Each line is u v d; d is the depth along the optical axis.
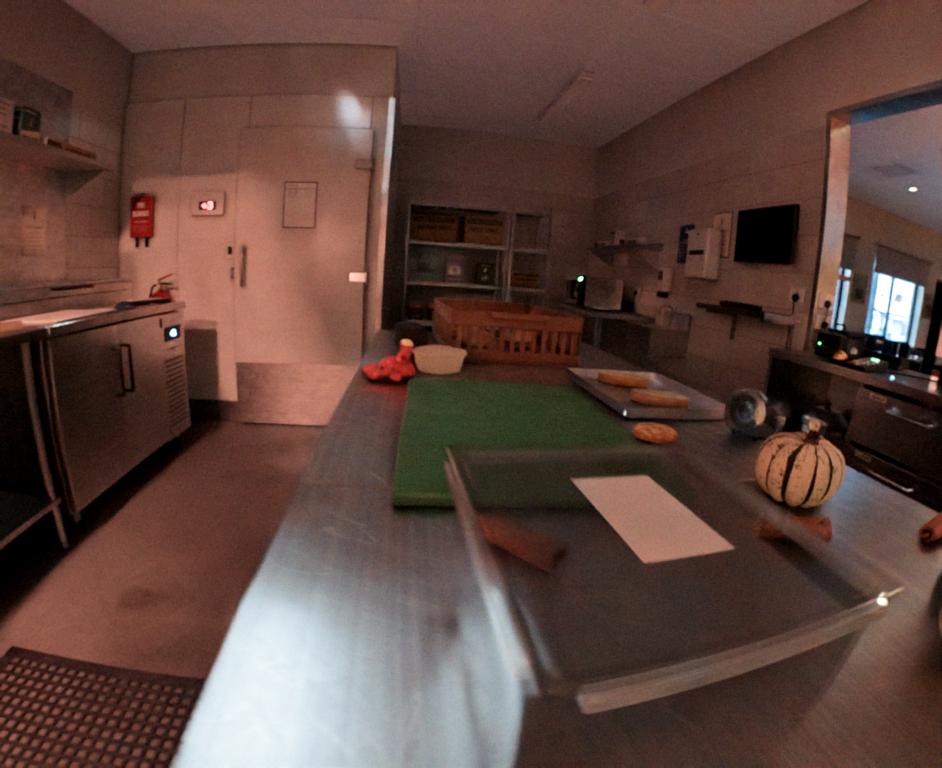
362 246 2.945
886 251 5.780
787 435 0.454
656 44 2.368
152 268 2.799
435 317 1.427
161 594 1.355
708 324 2.980
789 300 2.208
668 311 3.467
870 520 0.399
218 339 3.008
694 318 3.147
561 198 4.954
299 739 0.171
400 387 0.811
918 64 1.267
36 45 1.532
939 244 5.981
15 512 1.264
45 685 0.869
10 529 1.166
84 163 1.910
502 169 4.779
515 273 4.726
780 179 2.217
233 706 0.181
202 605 1.351
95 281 1.998
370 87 2.754
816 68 1.824
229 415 3.149
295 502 0.386
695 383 3.129
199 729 0.164
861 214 5.584
